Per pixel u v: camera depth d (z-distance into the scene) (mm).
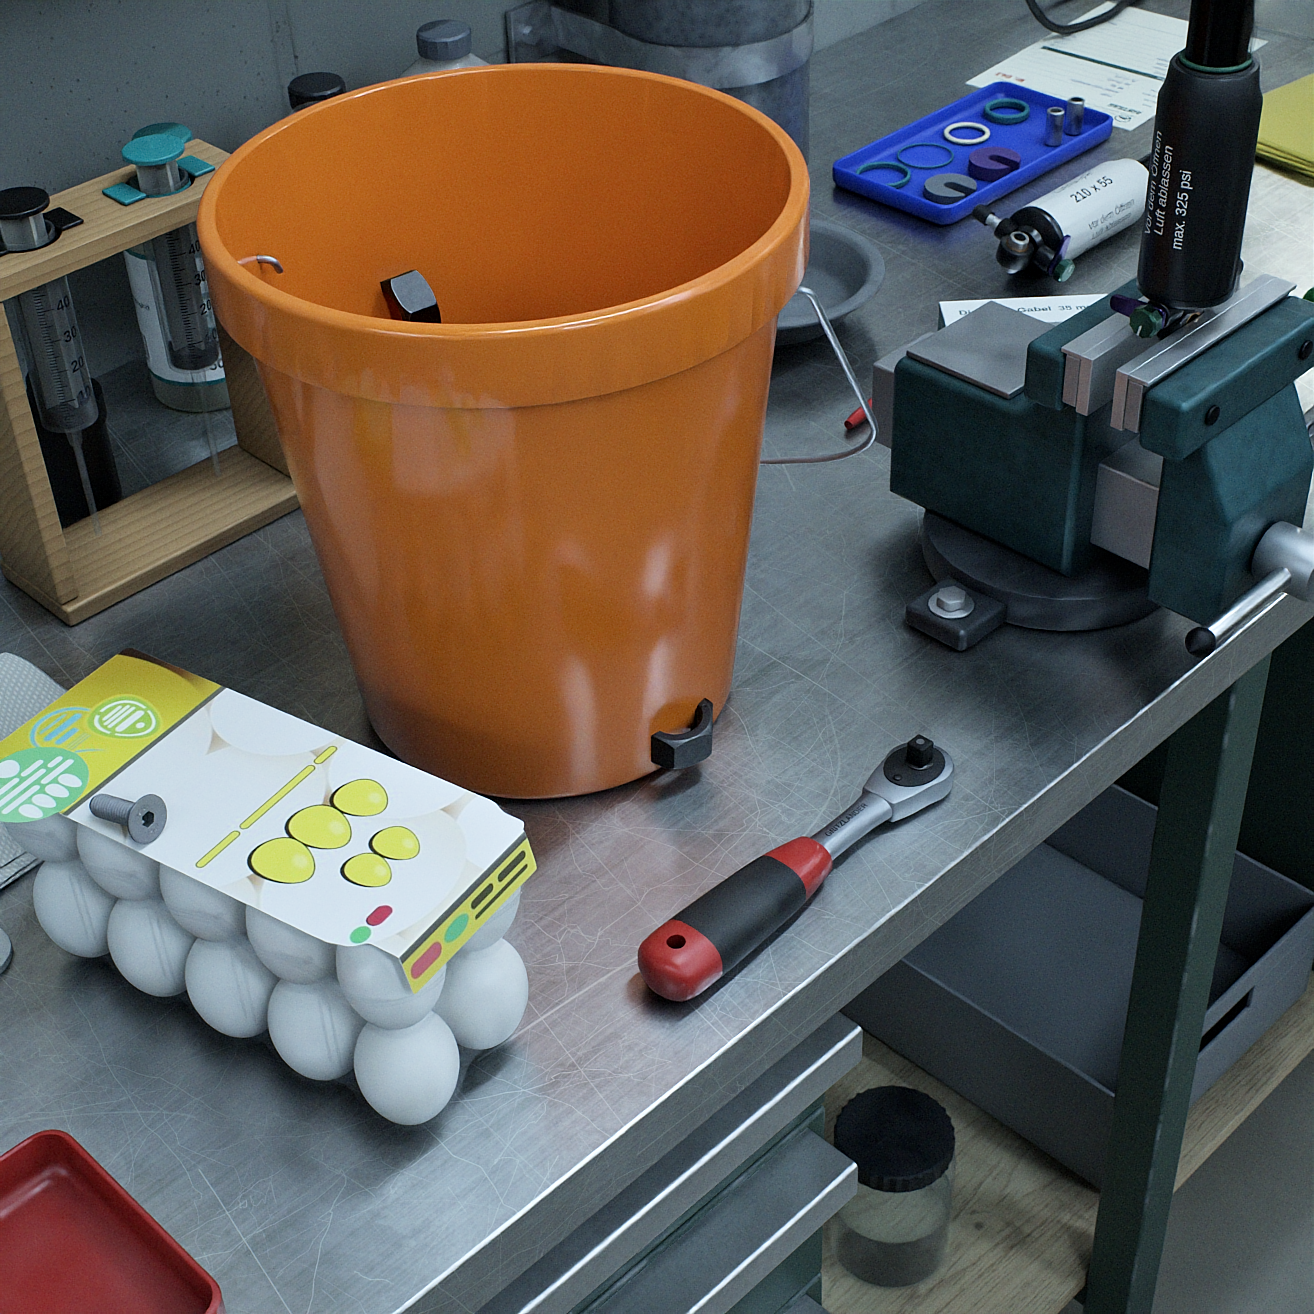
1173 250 958
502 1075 863
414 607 915
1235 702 1235
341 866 795
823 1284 1630
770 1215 1021
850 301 1293
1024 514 1080
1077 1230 1661
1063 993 1846
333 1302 779
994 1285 1623
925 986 1727
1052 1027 1816
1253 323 1001
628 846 968
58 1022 895
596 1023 883
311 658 1089
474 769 980
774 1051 902
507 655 921
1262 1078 1774
